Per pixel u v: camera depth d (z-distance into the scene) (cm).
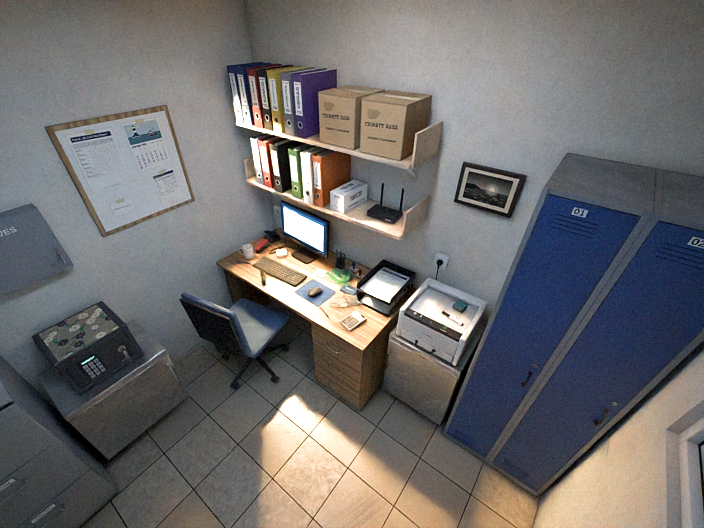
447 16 141.1
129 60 167.2
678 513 88.0
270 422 229.8
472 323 178.5
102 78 161.4
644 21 108.5
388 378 227.3
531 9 123.8
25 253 156.9
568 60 124.5
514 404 167.1
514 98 140.8
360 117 164.2
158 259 221.4
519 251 126.5
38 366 188.0
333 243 262.0
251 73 186.2
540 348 141.8
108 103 167.1
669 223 95.4
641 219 98.7
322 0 171.0
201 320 207.1
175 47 181.4
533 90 135.5
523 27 127.7
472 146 161.0
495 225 173.4
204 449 215.5
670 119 115.8
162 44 176.0
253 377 258.3
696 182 113.3
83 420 177.3
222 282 274.9
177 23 177.8
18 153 148.0
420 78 160.3
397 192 201.0
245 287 287.5
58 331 179.1
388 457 211.6
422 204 184.4
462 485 199.0
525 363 150.5
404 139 152.5
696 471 92.3
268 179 224.8
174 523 184.1
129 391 193.5
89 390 180.9
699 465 93.6
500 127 149.5
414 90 164.8
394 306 209.5
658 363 115.6
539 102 136.2
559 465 168.7
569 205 108.5
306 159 192.8
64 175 164.1
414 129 157.3
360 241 242.0
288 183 223.4
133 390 195.5
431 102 162.6
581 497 141.7
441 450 215.0
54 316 184.7
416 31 151.3
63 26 144.0
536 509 189.4
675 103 113.2
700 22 101.7
